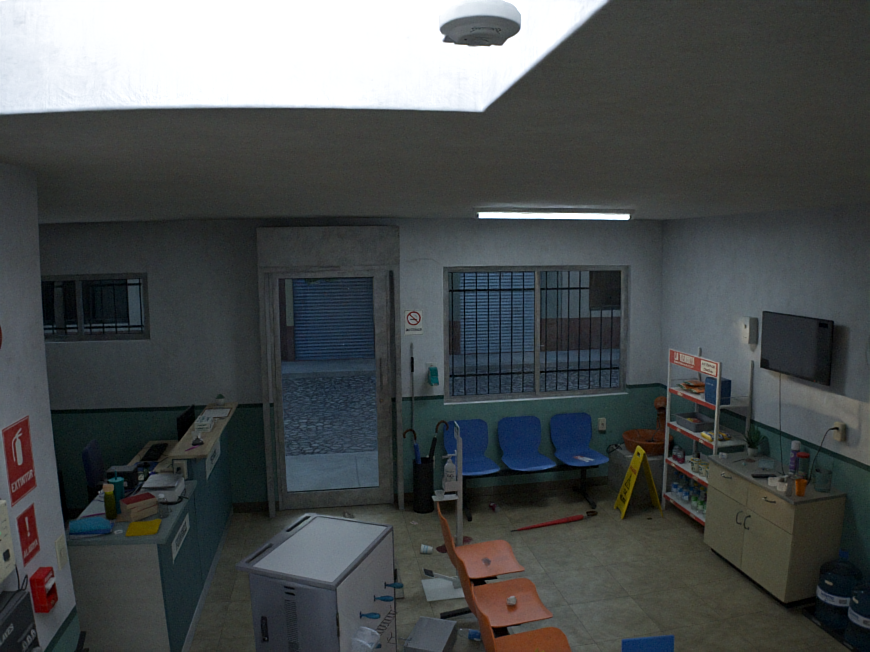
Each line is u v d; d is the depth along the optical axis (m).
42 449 2.100
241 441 5.672
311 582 2.513
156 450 5.103
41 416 2.109
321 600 2.507
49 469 2.146
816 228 4.128
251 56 1.321
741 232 4.972
